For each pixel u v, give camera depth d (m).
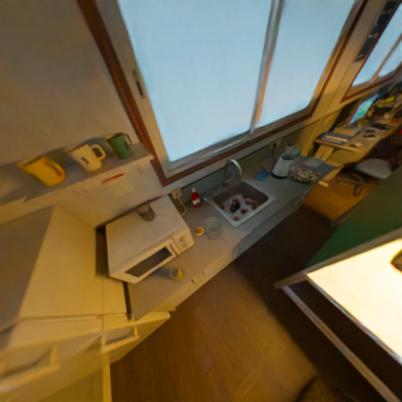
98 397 0.973
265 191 1.202
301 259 1.557
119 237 0.743
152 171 0.865
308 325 1.181
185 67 0.677
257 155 1.464
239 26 0.699
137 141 0.708
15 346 0.309
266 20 0.753
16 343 0.311
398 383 0.934
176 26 0.572
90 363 0.728
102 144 0.632
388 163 1.907
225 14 0.639
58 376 0.575
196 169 1.055
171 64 0.639
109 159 0.601
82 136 0.575
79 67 0.463
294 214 1.994
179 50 0.625
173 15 0.549
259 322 1.233
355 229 0.696
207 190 1.338
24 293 0.374
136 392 1.044
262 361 1.074
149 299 0.736
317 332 1.146
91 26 0.418
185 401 0.989
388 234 0.434
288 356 1.075
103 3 0.417
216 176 1.280
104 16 0.432
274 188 1.220
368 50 1.422
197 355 1.139
